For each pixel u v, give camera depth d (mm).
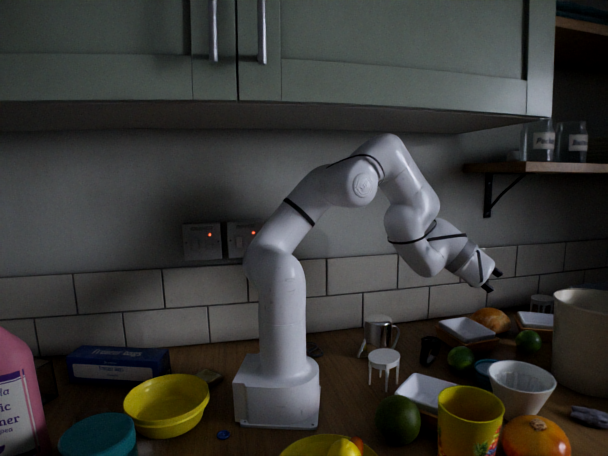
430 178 978
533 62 651
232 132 841
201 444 546
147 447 535
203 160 835
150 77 508
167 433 544
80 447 422
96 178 786
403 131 931
